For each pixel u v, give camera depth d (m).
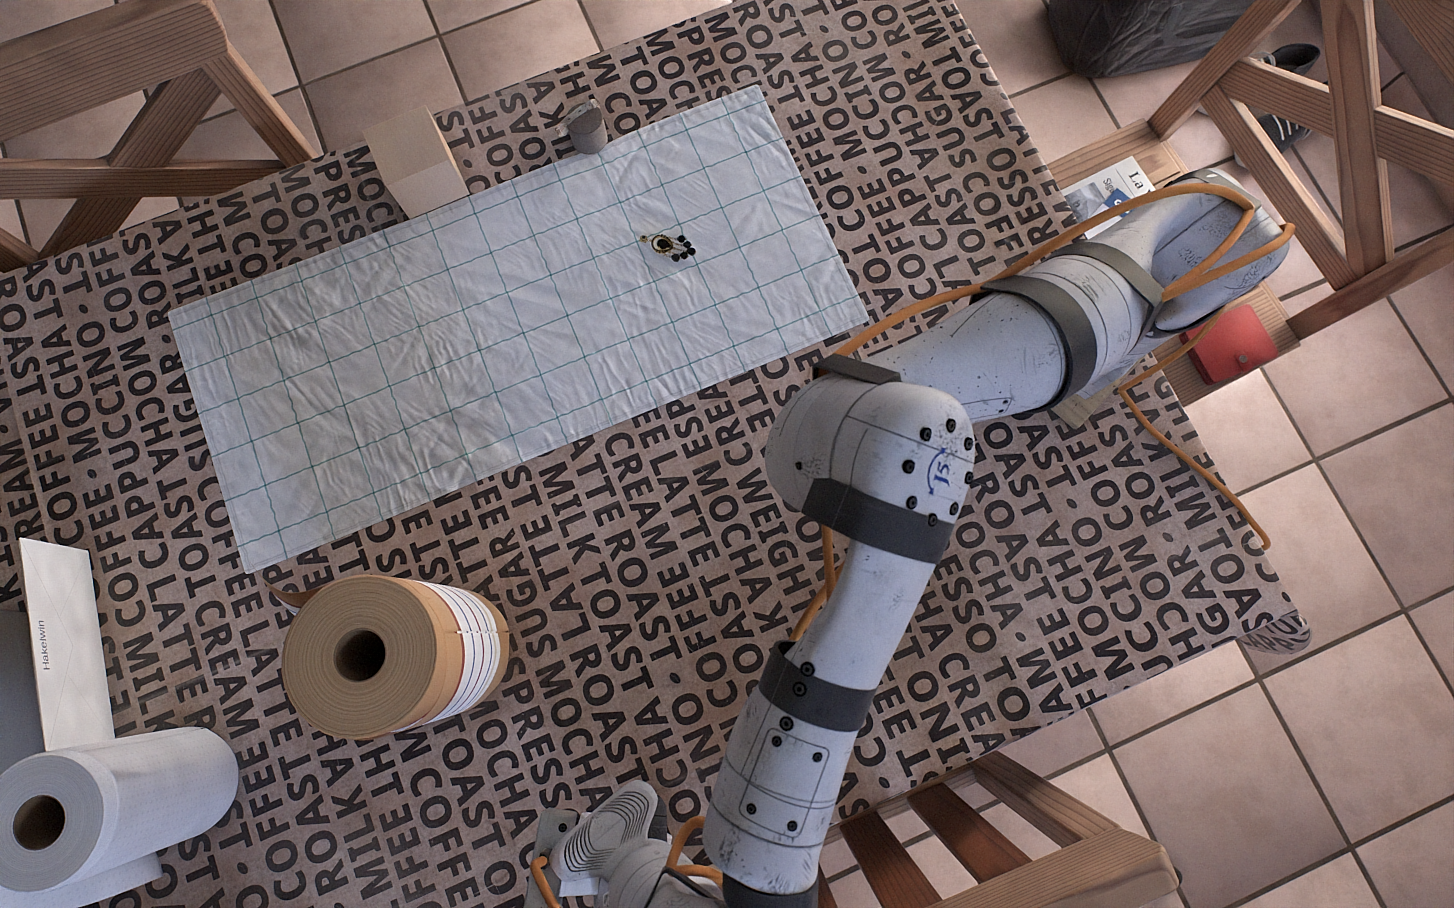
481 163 1.069
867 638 0.466
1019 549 0.964
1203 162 1.924
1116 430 0.994
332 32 2.002
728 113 1.083
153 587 0.958
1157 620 0.946
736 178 1.063
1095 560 0.961
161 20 0.955
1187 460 0.977
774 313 1.025
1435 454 1.778
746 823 0.472
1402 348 1.828
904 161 1.069
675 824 0.902
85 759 0.735
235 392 1.005
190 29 0.978
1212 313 0.777
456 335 1.020
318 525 0.971
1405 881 1.603
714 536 0.968
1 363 1.015
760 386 1.006
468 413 0.999
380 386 1.007
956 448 0.472
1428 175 1.091
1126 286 0.589
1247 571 0.956
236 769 0.913
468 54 1.988
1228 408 1.801
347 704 0.703
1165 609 0.949
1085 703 0.927
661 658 0.940
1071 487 0.979
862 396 0.481
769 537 0.968
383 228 1.051
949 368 0.560
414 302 1.029
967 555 0.963
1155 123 1.432
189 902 0.888
